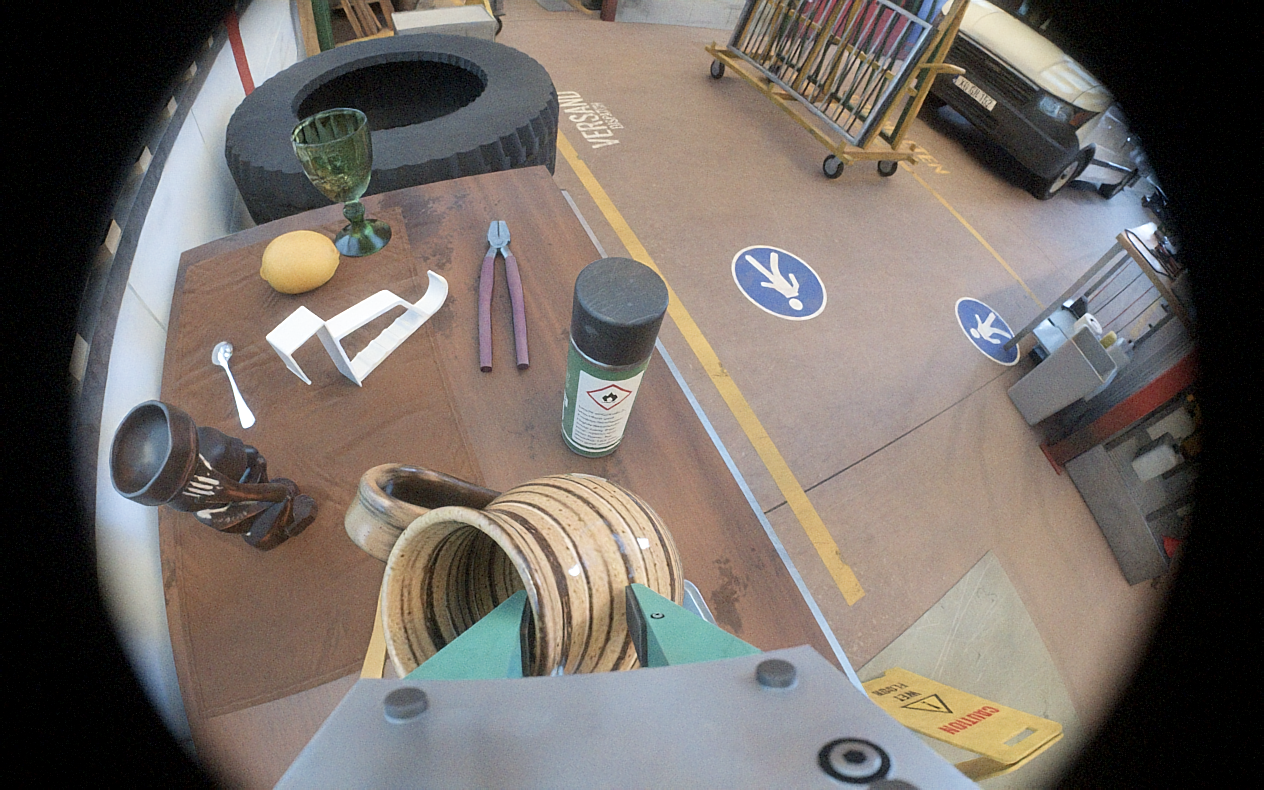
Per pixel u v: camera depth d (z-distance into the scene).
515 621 0.118
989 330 2.263
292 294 0.489
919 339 2.076
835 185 2.700
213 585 0.321
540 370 0.500
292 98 0.711
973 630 1.360
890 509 1.557
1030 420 1.937
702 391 1.668
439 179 0.681
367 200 0.593
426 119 1.039
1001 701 1.234
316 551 0.360
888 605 1.369
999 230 3.016
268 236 0.530
